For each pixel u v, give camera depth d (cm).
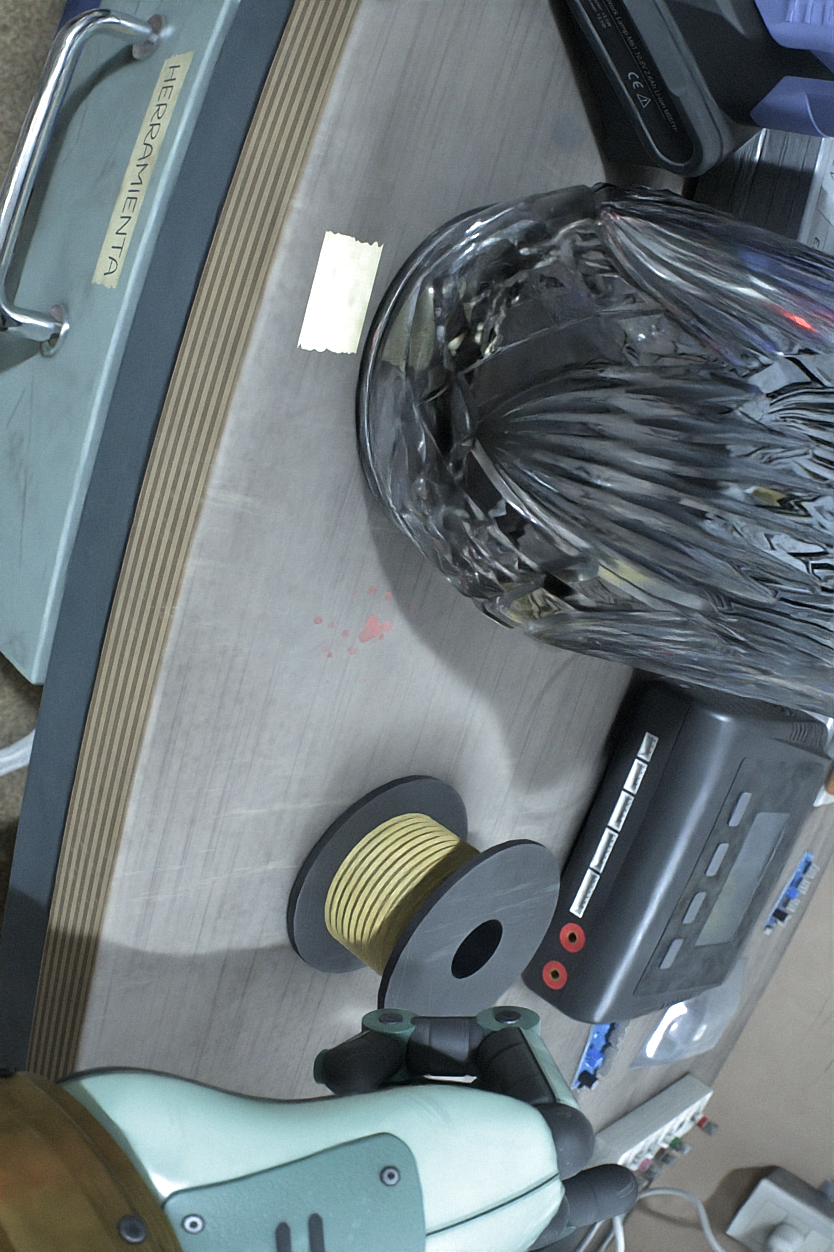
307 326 23.4
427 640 30.6
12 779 94.6
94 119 33.1
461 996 30.8
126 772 25.4
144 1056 29.1
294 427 24.4
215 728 26.3
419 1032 20.1
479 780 35.2
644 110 25.0
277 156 22.5
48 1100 11.7
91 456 31.6
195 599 24.3
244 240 23.1
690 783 37.8
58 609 32.8
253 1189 12.7
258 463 24.1
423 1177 13.9
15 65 68.8
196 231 27.9
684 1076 71.3
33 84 70.6
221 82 27.8
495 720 34.5
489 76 24.0
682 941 40.5
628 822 39.2
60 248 33.8
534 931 32.4
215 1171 12.7
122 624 25.8
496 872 29.2
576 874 40.6
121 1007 27.6
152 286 29.3
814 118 22.2
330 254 23.0
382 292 24.6
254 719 27.1
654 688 39.0
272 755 28.0
